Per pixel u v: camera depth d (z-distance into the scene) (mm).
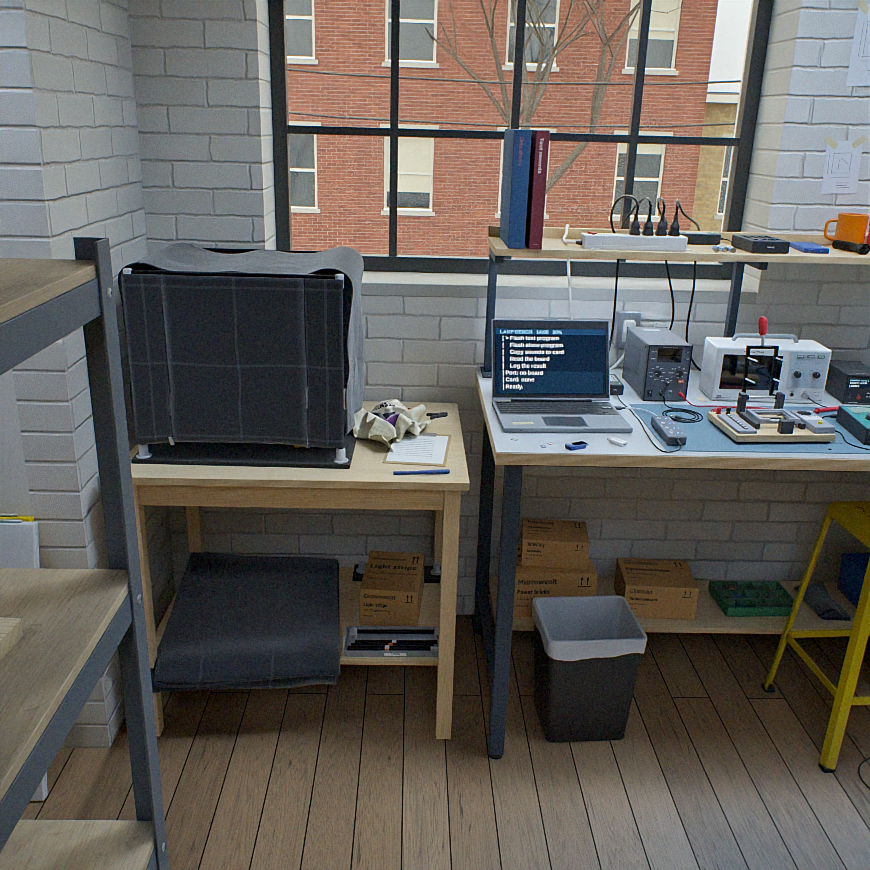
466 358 2718
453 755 2350
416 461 2247
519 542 2935
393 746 2377
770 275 2649
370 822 2117
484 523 2777
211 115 2466
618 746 2402
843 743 2439
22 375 1990
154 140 2485
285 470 2176
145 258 2127
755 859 2041
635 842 2080
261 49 2464
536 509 2896
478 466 2840
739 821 2152
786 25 2495
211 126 2476
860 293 2673
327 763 2307
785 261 2345
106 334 795
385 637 2469
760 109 2671
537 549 2623
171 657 2332
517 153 2237
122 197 2356
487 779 2267
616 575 2795
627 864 2017
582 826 2123
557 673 2314
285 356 2103
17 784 635
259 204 2550
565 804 2190
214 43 2404
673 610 2652
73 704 740
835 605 2746
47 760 688
